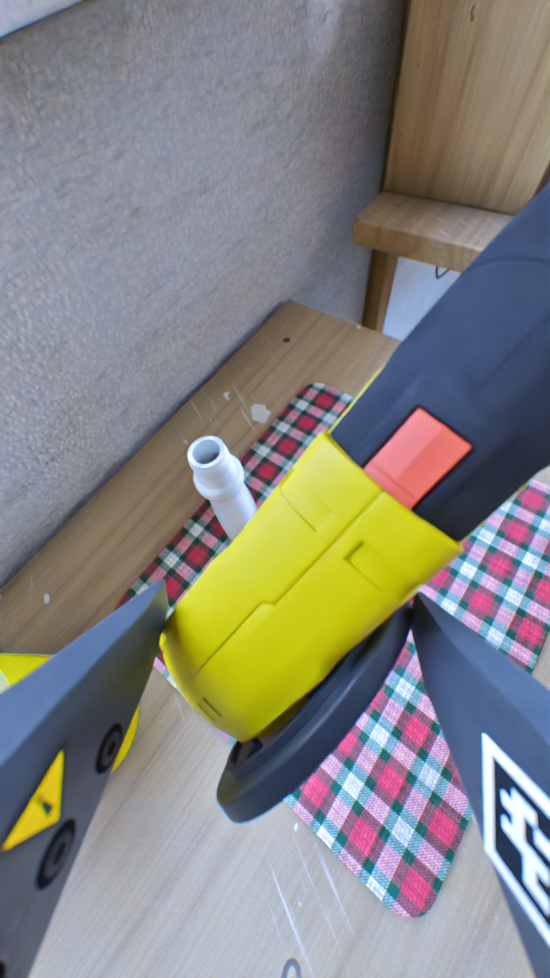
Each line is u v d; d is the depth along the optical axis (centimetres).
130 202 24.1
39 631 28.1
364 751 21.6
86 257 23.7
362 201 47.1
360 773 21.2
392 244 37.7
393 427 6.3
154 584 9.0
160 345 32.3
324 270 48.2
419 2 28.3
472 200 35.7
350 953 18.2
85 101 19.7
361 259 55.1
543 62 26.8
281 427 33.8
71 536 31.7
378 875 19.1
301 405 34.6
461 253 34.3
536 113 28.9
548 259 5.6
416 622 8.8
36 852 5.3
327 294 52.1
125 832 21.6
